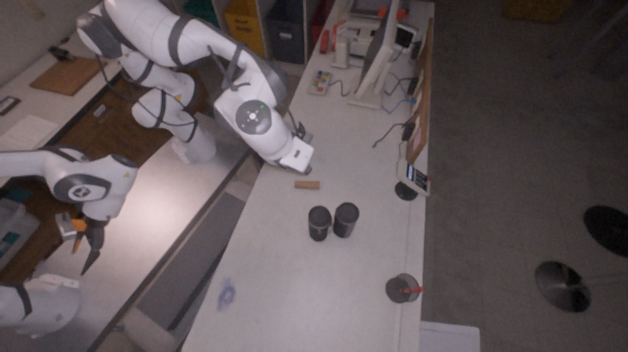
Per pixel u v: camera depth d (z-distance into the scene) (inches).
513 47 118.28
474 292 65.20
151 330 57.18
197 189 43.63
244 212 39.43
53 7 63.31
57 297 32.43
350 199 40.25
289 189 41.38
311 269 34.88
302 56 104.62
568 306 62.29
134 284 35.89
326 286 33.73
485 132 92.35
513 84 105.26
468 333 40.65
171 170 45.75
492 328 61.08
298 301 32.86
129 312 59.51
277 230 37.84
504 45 119.20
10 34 57.01
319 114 49.89
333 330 31.13
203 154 45.37
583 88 103.27
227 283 34.14
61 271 36.99
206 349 30.37
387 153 44.73
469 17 132.22
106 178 25.82
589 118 94.90
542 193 79.31
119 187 27.09
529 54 115.36
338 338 30.70
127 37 21.03
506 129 92.90
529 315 62.34
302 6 107.28
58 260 37.82
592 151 87.17
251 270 34.95
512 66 111.23
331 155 44.73
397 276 33.02
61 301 32.73
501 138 90.80
